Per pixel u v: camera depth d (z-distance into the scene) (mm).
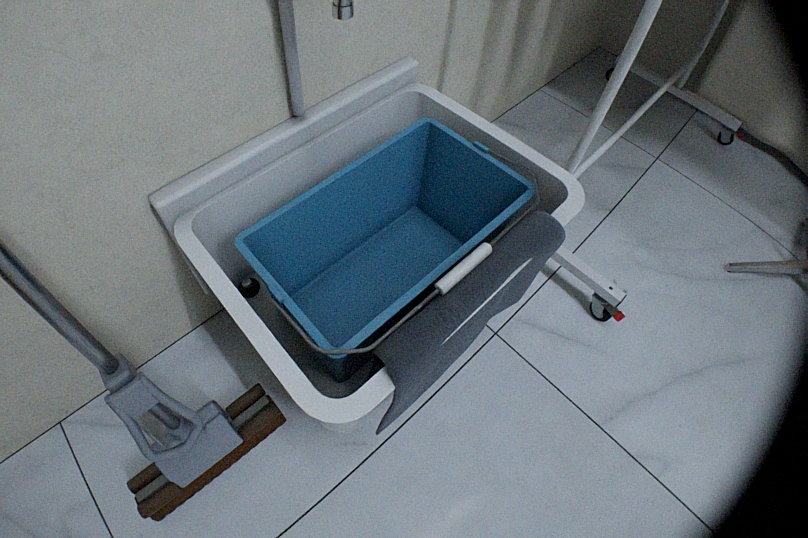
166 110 544
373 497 703
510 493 695
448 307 514
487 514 677
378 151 706
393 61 790
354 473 727
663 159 1168
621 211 1057
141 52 475
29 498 696
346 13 456
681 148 1195
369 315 755
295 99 657
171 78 521
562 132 1243
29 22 377
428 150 787
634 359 825
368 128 790
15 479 715
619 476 695
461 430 764
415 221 879
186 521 683
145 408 509
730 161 1160
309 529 675
